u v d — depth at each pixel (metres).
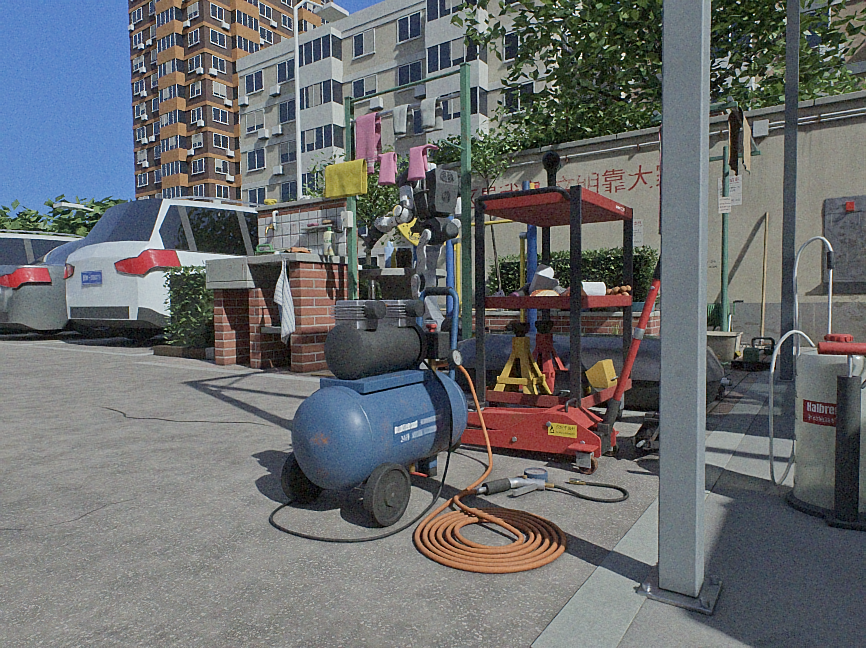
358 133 3.807
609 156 6.243
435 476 1.545
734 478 1.501
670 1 0.870
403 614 0.869
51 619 0.867
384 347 1.312
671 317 0.890
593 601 0.894
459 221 4.197
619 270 5.952
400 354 1.363
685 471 0.889
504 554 1.045
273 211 4.481
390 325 1.389
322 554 1.077
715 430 2.028
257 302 4.024
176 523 1.237
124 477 1.567
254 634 0.821
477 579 0.975
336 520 1.243
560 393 1.929
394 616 0.863
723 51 7.078
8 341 7.375
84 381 3.508
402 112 3.579
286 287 3.689
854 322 5.075
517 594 0.924
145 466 1.670
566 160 6.488
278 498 1.386
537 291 1.978
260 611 0.882
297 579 0.982
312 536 1.144
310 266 3.830
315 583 0.967
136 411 2.519
